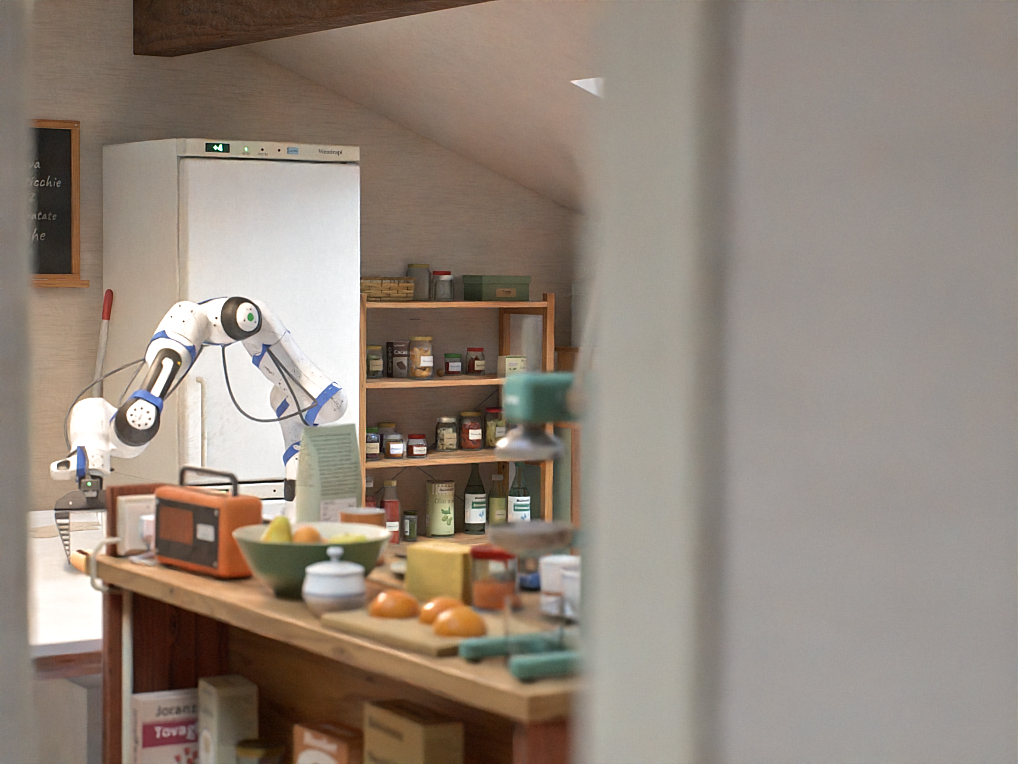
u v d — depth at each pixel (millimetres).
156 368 4794
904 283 686
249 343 5097
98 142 6842
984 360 658
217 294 6350
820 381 721
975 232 659
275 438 6485
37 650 3834
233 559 3452
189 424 6323
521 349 7802
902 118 685
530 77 6403
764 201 743
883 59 691
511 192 7740
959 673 670
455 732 3011
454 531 7621
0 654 1633
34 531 5367
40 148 6723
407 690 3318
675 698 774
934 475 677
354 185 6591
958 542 669
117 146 6689
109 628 3716
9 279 1620
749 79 748
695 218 757
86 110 6814
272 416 6475
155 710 3651
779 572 741
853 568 709
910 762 689
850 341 708
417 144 7507
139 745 3653
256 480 6463
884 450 695
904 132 684
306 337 6526
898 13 685
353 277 6606
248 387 6425
